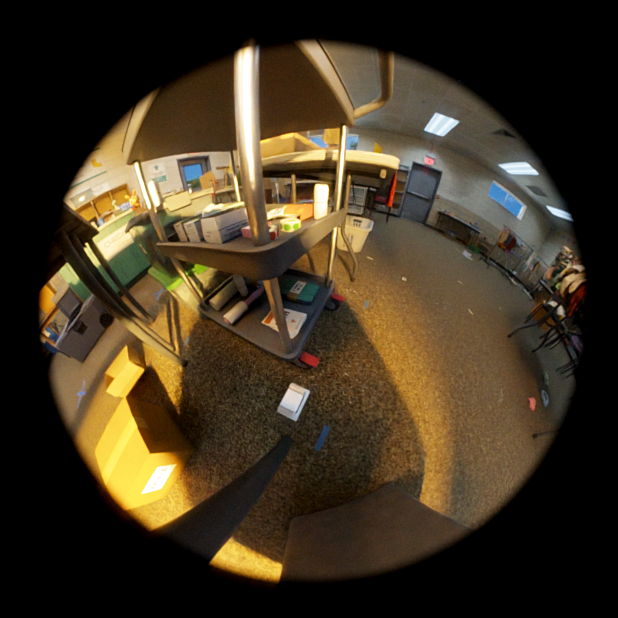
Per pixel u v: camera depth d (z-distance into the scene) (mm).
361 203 2472
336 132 841
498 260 2527
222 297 546
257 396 459
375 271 1063
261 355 575
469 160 1218
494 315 780
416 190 2959
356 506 168
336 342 631
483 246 2685
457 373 486
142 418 185
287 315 544
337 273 1012
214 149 244
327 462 311
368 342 632
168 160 1134
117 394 235
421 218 3536
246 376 508
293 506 193
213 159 2090
